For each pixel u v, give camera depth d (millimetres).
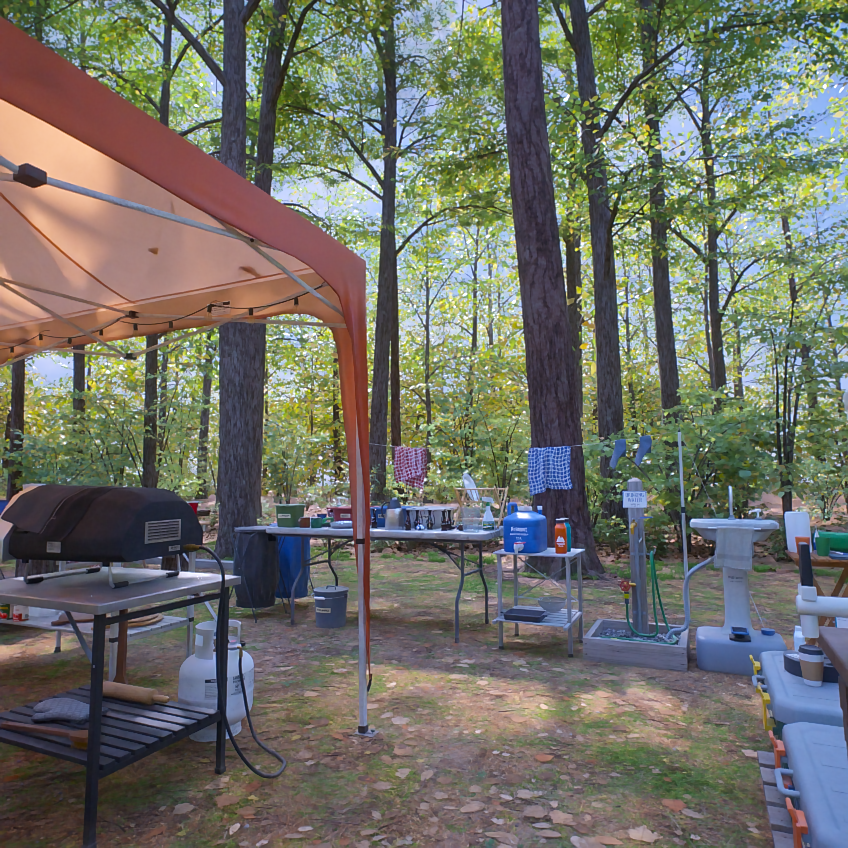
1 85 1318
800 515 3492
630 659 3533
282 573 5222
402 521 4392
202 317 3168
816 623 719
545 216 7351
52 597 1919
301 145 18727
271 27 13461
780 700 1652
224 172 1945
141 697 2297
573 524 6946
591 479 10667
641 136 9689
